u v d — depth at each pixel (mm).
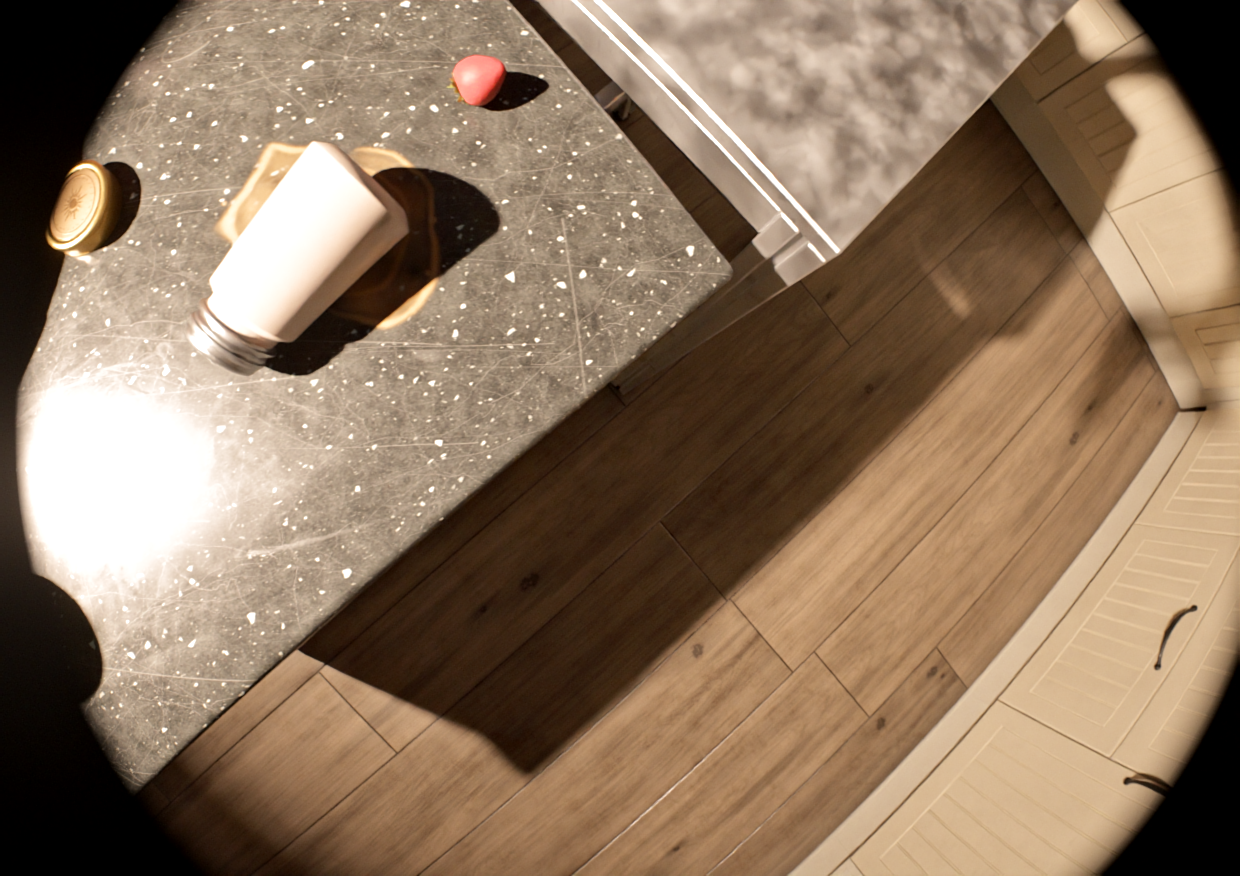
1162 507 1250
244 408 258
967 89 327
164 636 247
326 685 1081
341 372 268
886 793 1272
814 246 317
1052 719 1050
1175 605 1022
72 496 239
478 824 1127
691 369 1243
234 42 259
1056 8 349
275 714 1058
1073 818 845
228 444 256
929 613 1339
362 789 1085
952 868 938
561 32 1210
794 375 1289
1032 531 1406
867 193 309
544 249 288
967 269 1389
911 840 1052
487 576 1149
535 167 288
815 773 1273
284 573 260
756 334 1274
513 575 1159
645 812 1195
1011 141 1437
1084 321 1463
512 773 1145
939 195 1381
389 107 275
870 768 1300
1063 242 1458
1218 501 1116
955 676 1351
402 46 277
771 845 1248
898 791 1253
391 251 274
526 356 285
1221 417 1287
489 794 1134
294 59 266
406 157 276
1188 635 943
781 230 329
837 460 1303
